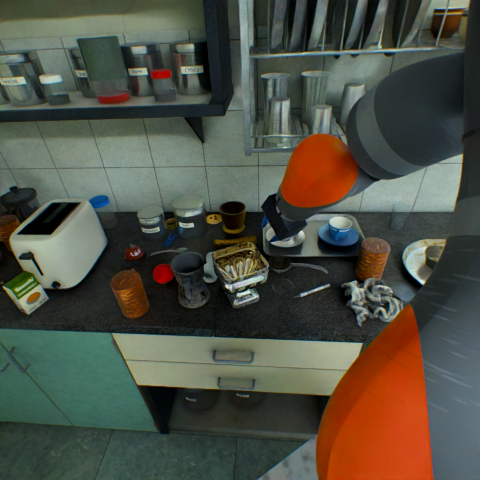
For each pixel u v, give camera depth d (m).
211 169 1.176
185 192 1.247
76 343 0.933
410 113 0.362
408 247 1.012
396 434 0.222
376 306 0.811
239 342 0.862
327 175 0.532
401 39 0.751
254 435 1.342
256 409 1.377
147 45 0.838
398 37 0.769
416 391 0.224
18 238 0.864
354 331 0.790
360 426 0.242
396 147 0.390
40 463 1.303
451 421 0.208
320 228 1.116
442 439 0.207
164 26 0.913
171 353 0.924
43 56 0.983
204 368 0.962
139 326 0.836
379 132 0.395
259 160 1.138
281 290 0.915
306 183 0.559
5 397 1.215
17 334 0.928
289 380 0.965
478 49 0.240
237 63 0.951
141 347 0.917
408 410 0.223
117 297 0.815
